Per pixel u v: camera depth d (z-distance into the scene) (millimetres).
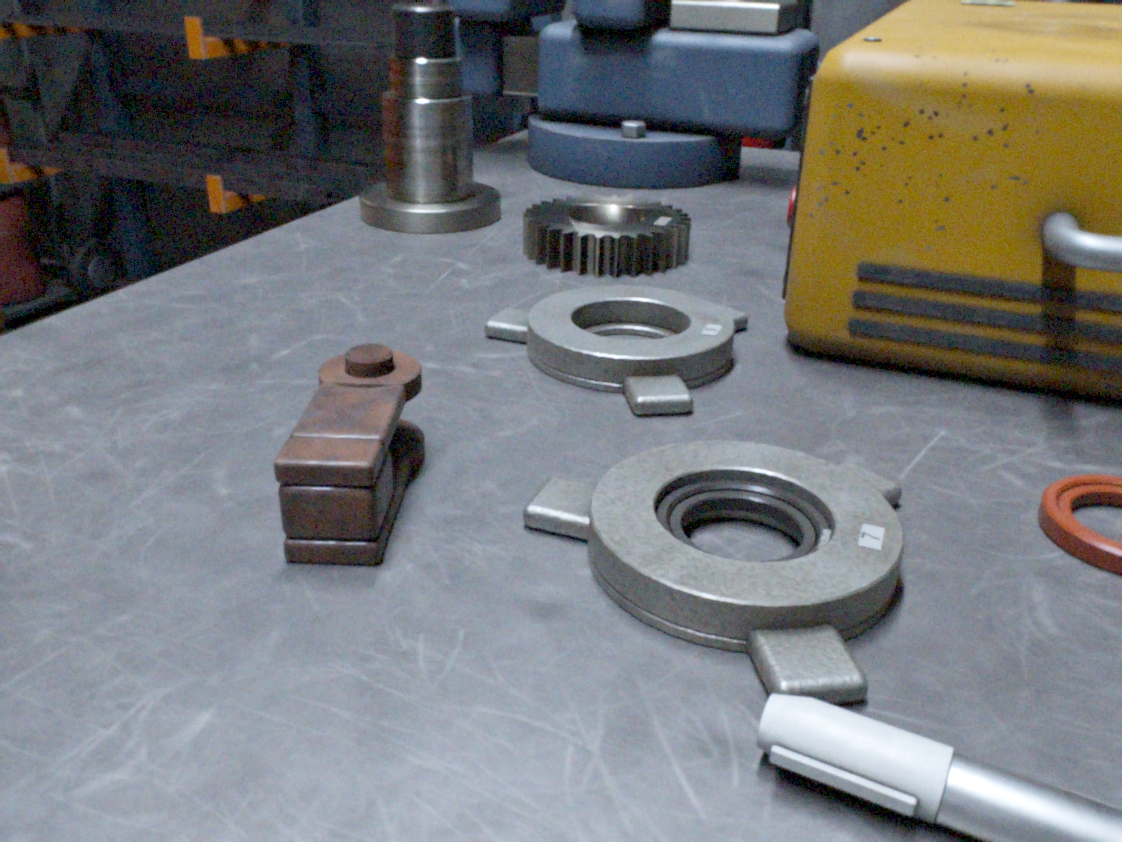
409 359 337
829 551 270
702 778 217
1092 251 340
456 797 210
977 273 390
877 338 415
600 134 719
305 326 457
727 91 701
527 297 500
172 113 2791
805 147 407
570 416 378
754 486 309
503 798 210
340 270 532
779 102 691
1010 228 379
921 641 261
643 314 456
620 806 209
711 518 313
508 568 287
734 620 251
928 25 469
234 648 252
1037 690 245
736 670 249
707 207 675
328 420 294
